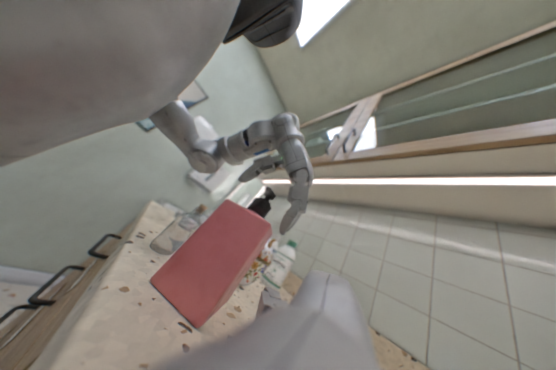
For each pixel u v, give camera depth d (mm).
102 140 886
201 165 268
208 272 132
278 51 1471
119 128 930
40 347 129
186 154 268
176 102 216
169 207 1131
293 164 177
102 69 54
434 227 399
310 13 1126
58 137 70
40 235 777
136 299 106
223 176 1351
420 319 302
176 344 93
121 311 91
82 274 287
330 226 584
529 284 264
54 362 59
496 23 807
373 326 330
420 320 301
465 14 832
